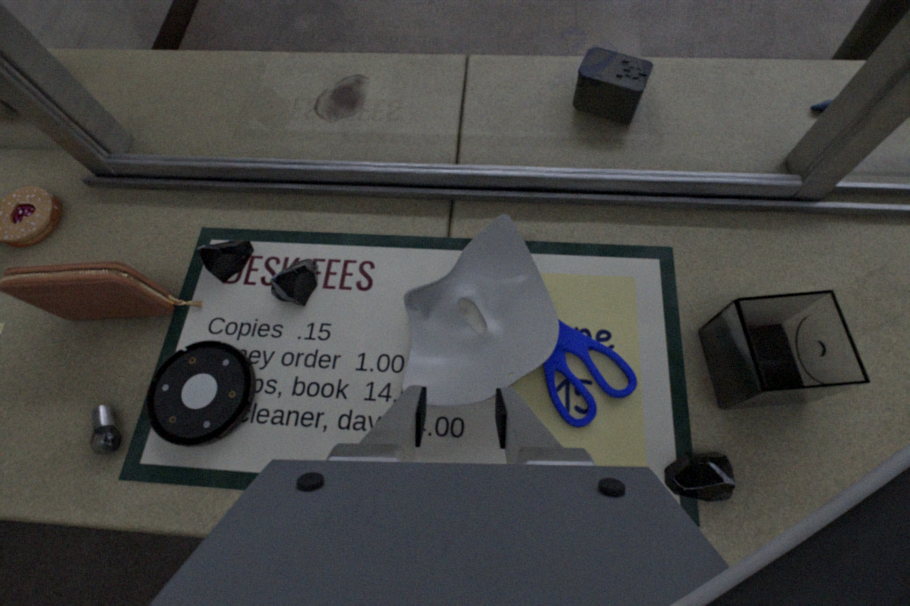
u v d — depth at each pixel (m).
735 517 0.398
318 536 0.094
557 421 0.433
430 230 0.517
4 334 0.492
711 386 0.440
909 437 0.415
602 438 0.426
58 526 1.312
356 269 0.502
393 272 0.499
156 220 0.538
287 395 0.454
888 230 0.492
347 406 0.447
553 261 0.495
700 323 0.463
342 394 0.452
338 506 0.104
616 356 0.444
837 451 0.414
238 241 0.506
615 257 0.494
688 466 0.392
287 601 0.077
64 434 0.450
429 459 0.426
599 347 0.447
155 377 0.452
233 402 0.438
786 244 0.492
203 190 0.549
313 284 0.491
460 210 0.525
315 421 0.443
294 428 0.442
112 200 0.552
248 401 0.446
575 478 0.119
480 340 0.459
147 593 1.239
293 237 0.521
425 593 0.080
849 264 0.480
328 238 0.518
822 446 0.416
